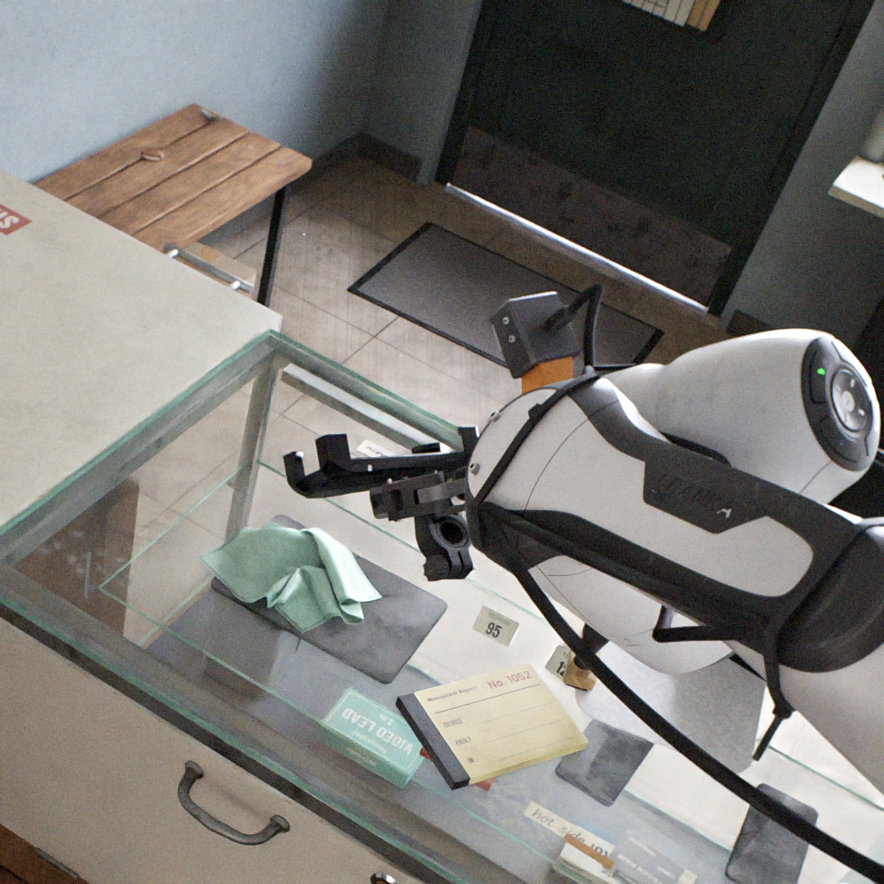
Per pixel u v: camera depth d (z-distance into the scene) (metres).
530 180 3.711
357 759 1.617
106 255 1.581
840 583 0.473
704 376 0.660
